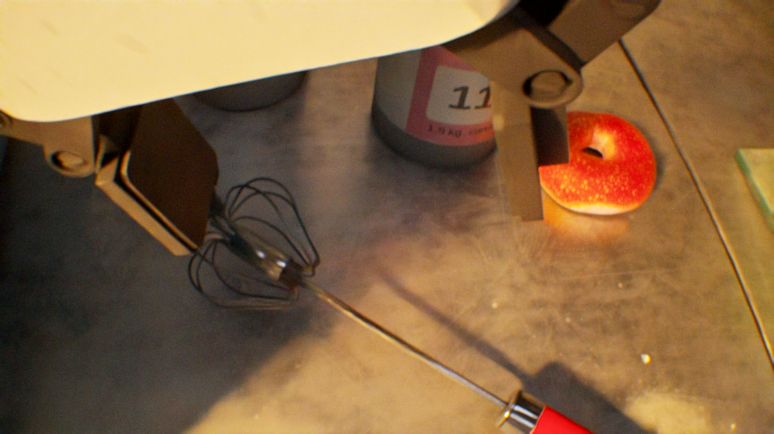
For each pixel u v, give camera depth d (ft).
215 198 1.282
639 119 1.639
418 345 1.214
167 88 0.343
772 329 1.325
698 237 1.444
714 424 1.182
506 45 0.343
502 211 1.410
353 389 1.152
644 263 1.381
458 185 1.434
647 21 1.914
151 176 0.496
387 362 1.188
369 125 1.500
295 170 1.404
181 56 0.314
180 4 0.277
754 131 1.698
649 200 1.485
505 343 1.237
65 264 1.209
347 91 1.553
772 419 1.198
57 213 1.271
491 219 1.394
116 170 0.461
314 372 1.160
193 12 0.283
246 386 1.129
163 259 1.246
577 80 0.364
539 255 1.358
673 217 1.467
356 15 0.292
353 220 1.351
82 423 1.042
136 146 0.478
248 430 1.085
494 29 0.332
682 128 1.648
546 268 1.343
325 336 1.202
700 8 2.030
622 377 1.222
